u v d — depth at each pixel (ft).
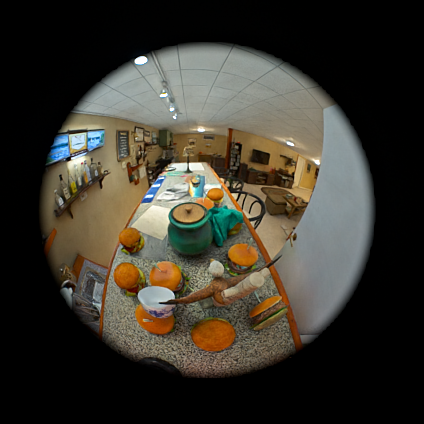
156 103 2.652
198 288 0.917
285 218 7.697
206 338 0.321
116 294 0.581
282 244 5.424
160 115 4.706
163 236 1.478
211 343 0.272
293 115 1.987
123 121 3.020
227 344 0.257
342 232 0.484
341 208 0.569
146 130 6.585
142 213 1.892
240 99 2.498
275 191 12.614
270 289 0.834
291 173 14.962
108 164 3.172
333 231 0.711
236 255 0.995
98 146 1.858
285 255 2.253
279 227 6.754
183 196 2.391
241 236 1.571
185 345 0.307
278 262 2.501
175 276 0.771
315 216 1.351
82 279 0.702
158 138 10.266
